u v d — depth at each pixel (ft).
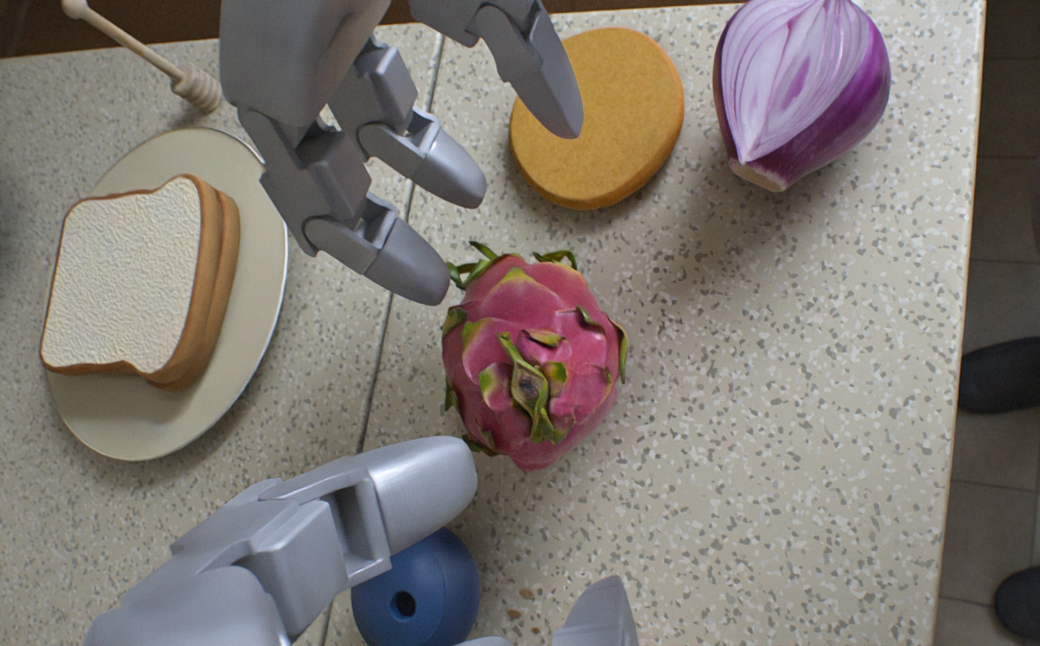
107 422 1.673
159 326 1.541
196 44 1.867
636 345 1.316
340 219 1.065
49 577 1.702
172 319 1.532
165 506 1.619
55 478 1.754
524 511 1.330
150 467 1.655
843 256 1.220
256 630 0.482
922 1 1.252
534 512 1.323
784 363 1.221
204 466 1.601
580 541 1.284
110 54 1.983
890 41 1.258
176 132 1.758
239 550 0.608
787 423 1.202
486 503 1.358
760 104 1.164
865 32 1.090
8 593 1.740
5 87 2.129
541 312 1.105
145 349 1.541
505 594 1.313
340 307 1.554
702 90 1.363
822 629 1.126
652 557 1.236
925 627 1.078
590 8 2.617
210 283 1.557
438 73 1.582
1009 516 3.183
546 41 0.972
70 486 1.732
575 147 1.384
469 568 1.248
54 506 1.738
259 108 0.952
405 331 1.487
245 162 1.665
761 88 1.164
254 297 1.596
